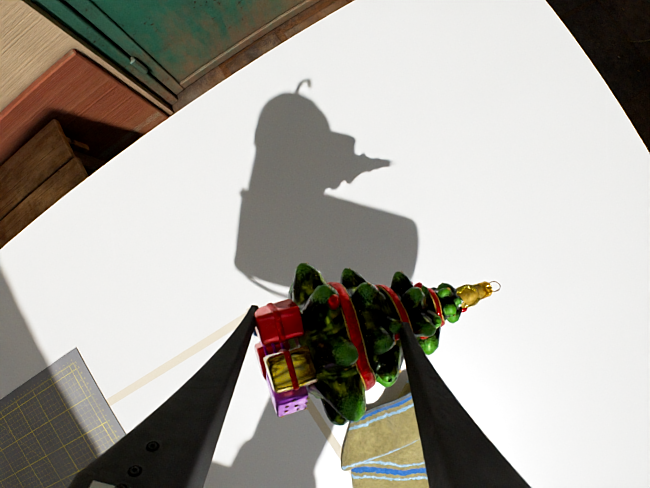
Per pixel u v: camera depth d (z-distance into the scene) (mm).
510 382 526
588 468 511
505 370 527
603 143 520
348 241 550
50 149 963
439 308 223
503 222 532
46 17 727
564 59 527
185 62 1259
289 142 560
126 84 1095
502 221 532
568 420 516
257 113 566
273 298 558
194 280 568
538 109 530
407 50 548
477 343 531
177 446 106
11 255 599
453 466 110
